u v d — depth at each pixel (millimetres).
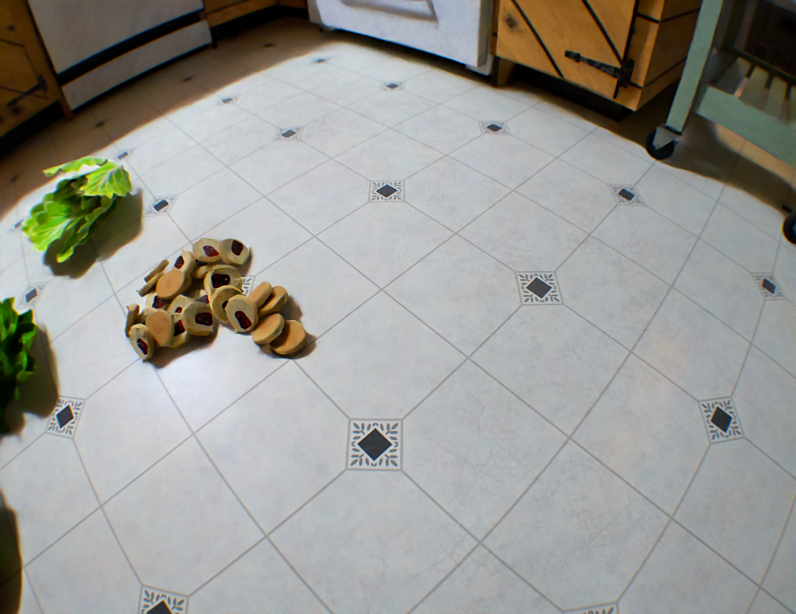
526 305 613
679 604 340
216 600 377
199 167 889
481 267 663
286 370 563
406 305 623
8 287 694
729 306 590
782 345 534
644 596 355
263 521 438
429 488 459
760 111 600
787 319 564
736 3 775
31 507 424
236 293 605
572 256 670
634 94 783
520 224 721
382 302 628
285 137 939
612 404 507
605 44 741
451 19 963
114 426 510
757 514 385
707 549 373
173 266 663
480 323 598
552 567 391
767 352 530
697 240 687
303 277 665
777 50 1181
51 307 652
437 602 378
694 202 756
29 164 1035
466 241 699
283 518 441
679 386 513
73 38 1014
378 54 1252
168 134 1012
